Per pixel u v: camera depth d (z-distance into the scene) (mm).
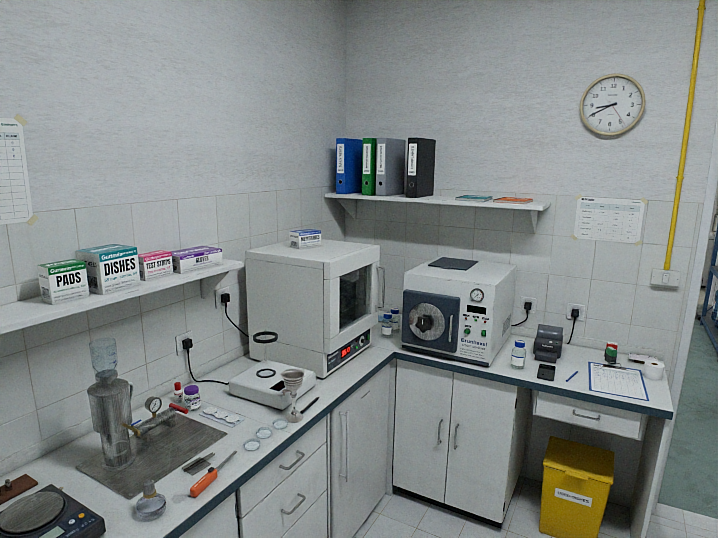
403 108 2666
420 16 2517
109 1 1486
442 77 2524
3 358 1338
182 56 1767
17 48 1271
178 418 1693
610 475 2107
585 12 2138
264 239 2325
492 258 2579
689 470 2761
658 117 2080
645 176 2150
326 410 1810
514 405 2114
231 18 1957
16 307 1296
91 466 1409
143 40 1614
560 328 2326
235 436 1602
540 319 2514
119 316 1667
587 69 2182
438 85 2543
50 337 1456
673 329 2209
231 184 2083
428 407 2335
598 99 2167
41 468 1397
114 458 1395
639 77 2085
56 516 1142
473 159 2529
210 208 1990
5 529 1073
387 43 2637
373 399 2232
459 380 2224
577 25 2165
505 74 2366
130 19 1560
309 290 1961
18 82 1286
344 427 2001
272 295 2067
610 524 2348
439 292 2204
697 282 2121
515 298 2559
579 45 2178
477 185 2545
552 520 2252
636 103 2083
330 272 1896
